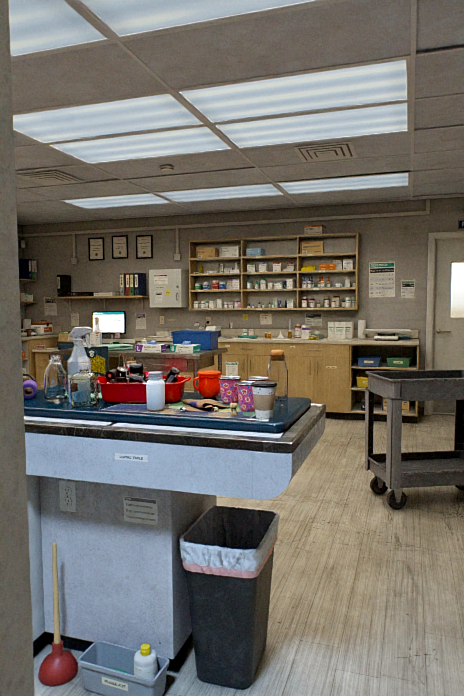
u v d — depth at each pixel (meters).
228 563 1.755
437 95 3.203
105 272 7.637
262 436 1.591
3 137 0.308
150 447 1.627
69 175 5.112
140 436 1.631
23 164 4.714
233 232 7.000
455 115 3.561
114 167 4.803
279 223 6.801
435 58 2.725
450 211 6.171
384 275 6.453
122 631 1.906
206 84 3.017
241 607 1.770
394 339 5.991
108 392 1.937
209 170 4.950
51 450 1.741
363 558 2.769
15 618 0.326
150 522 1.834
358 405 6.485
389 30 2.446
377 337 6.043
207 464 1.572
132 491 1.848
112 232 7.551
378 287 6.485
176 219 7.234
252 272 6.737
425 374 3.772
